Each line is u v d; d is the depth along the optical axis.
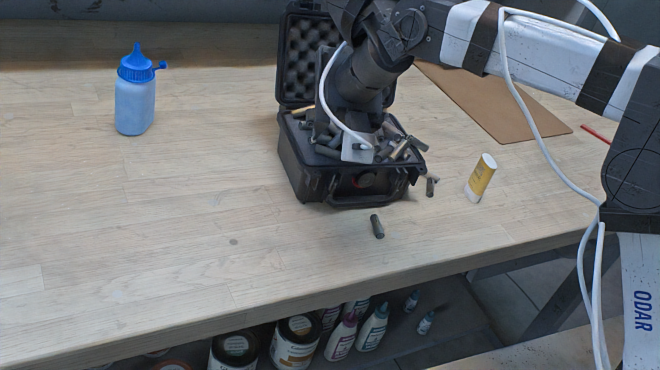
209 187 0.807
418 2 0.553
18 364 0.555
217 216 0.768
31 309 0.598
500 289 2.088
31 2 1.004
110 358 0.616
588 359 0.760
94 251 0.674
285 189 0.845
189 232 0.734
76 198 0.730
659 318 0.527
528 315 2.023
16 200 0.703
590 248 1.203
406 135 0.900
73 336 0.587
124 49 1.025
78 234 0.687
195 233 0.735
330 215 0.826
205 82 1.009
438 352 1.801
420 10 0.555
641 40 1.972
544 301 2.098
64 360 0.583
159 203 0.759
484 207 0.934
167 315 0.633
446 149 1.040
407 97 1.153
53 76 0.912
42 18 1.030
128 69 0.791
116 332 0.602
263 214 0.793
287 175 0.861
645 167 0.465
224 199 0.796
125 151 0.820
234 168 0.852
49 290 0.620
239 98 0.998
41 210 0.701
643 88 0.444
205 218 0.760
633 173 0.472
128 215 0.730
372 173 0.816
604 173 0.488
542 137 1.162
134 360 1.309
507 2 1.510
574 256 1.074
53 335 0.582
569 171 1.091
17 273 0.626
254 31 1.205
